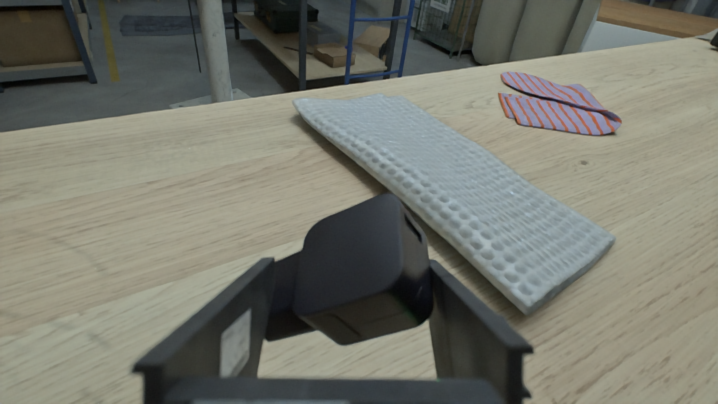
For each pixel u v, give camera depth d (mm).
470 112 464
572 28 2512
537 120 455
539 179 359
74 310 208
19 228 250
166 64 2700
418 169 300
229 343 83
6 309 205
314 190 312
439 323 109
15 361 184
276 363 196
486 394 57
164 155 331
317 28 2661
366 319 109
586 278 264
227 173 319
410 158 317
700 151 441
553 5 2558
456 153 366
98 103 2163
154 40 3060
